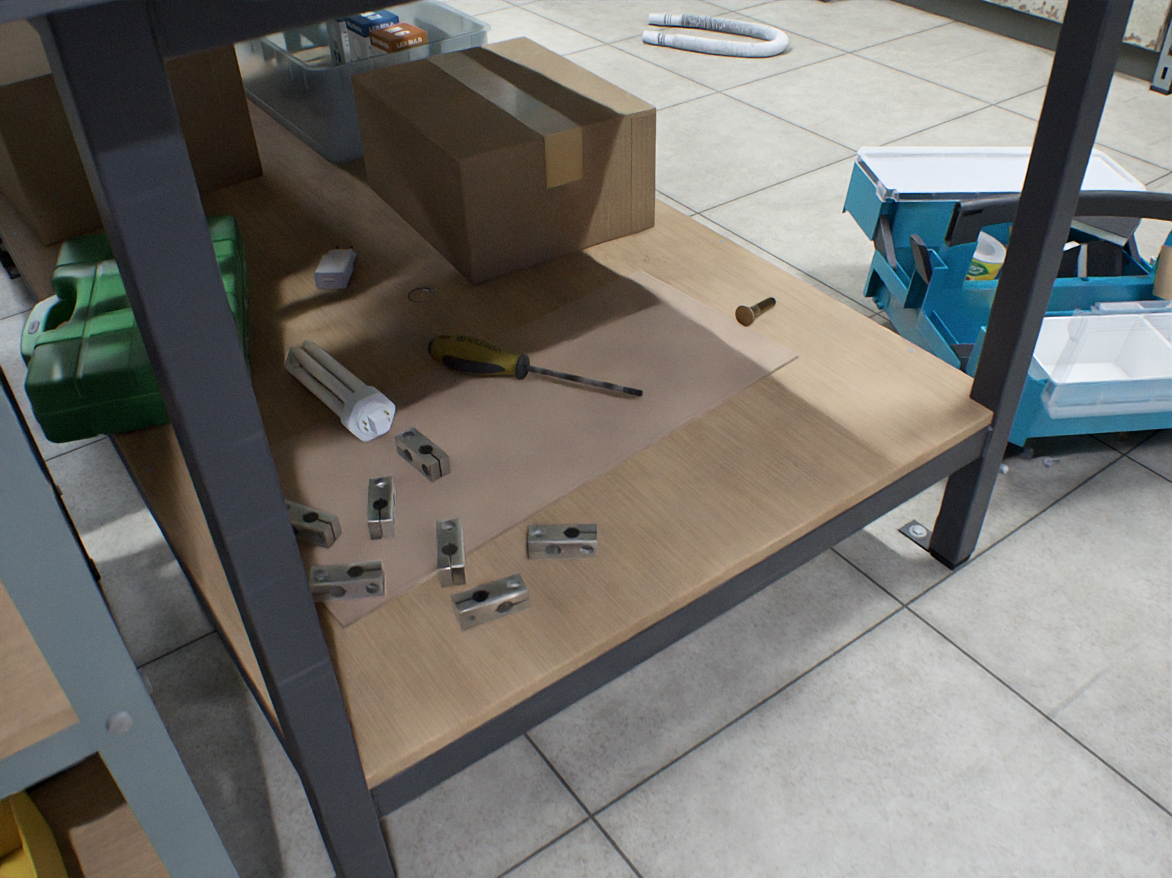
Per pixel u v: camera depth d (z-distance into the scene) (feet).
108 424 3.126
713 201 5.835
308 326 3.620
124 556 3.750
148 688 1.580
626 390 3.145
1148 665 3.252
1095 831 2.816
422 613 2.578
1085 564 3.602
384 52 4.902
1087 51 2.454
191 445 1.524
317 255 4.017
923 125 6.621
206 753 3.090
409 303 3.721
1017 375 3.080
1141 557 3.619
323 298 3.764
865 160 4.636
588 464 2.983
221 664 3.354
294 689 1.918
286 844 2.854
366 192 4.439
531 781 2.996
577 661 2.474
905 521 3.795
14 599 1.324
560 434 3.092
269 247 4.079
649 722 3.145
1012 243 2.854
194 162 4.368
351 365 3.427
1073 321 3.822
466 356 3.258
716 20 8.092
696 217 5.689
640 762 3.037
